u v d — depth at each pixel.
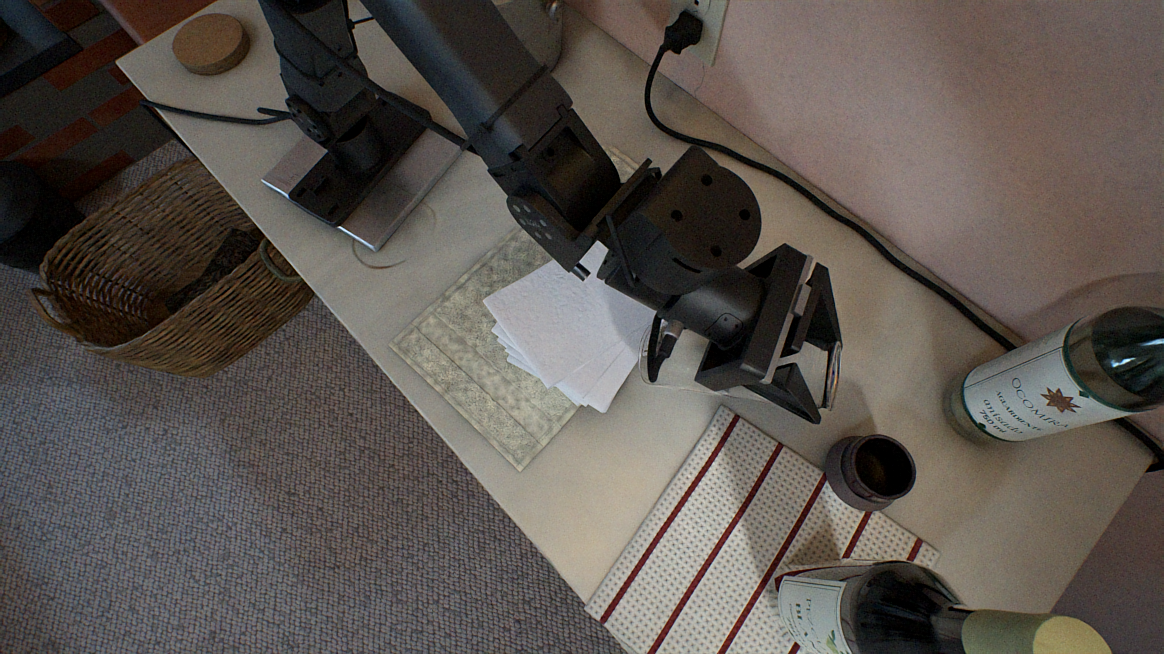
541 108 0.338
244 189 0.688
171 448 1.463
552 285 0.582
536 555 1.347
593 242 0.357
